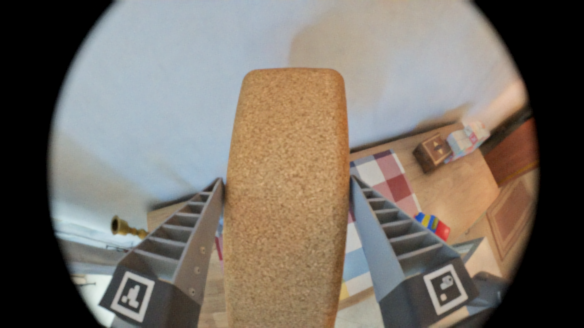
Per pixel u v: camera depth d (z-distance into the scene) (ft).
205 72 0.626
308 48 0.674
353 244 1.231
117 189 0.991
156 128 0.753
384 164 1.498
